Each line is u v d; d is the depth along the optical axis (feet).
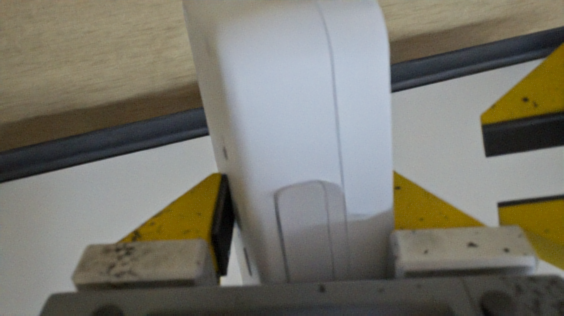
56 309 0.304
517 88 0.418
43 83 1.294
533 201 0.372
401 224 0.372
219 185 0.440
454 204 1.277
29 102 1.345
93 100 1.410
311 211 0.341
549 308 0.277
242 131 0.306
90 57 1.256
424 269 0.327
